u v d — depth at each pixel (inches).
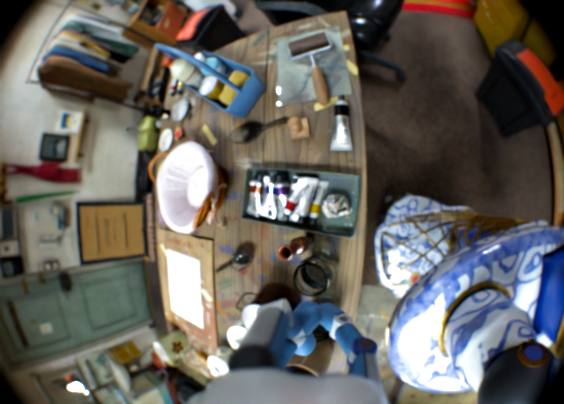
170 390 66.49
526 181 23.76
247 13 55.94
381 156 40.93
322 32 14.84
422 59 33.95
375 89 40.31
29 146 32.58
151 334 81.83
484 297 7.19
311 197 16.82
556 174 16.04
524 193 24.27
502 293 6.71
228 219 21.99
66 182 48.56
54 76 29.50
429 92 34.52
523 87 12.76
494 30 15.91
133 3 43.05
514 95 16.64
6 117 20.20
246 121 20.80
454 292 9.11
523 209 24.55
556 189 16.35
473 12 21.85
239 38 53.80
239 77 17.08
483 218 17.66
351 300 16.49
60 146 44.61
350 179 16.40
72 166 50.97
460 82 30.24
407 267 30.28
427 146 36.13
